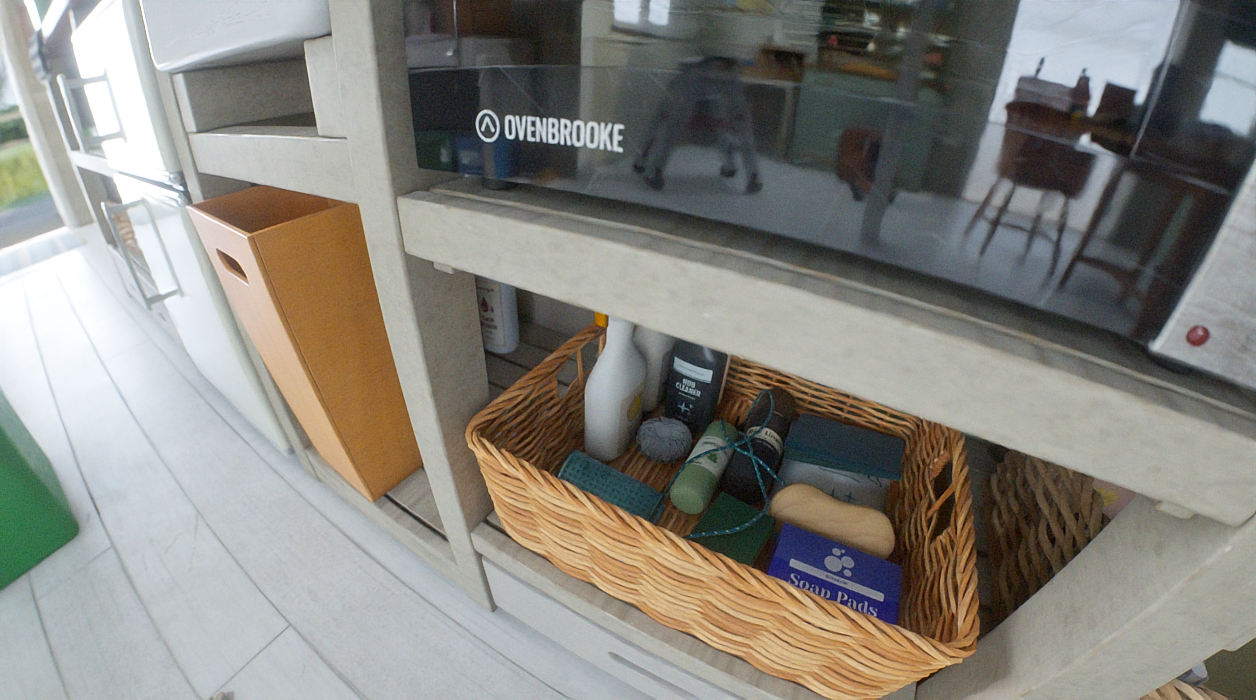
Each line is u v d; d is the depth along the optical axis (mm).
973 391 165
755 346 209
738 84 168
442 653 553
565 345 538
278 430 744
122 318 1232
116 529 624
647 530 344
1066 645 200
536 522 433
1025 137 126
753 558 388
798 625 303
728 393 705
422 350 355
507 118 228
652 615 418
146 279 1003
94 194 1152
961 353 162
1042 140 123
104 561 569
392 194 285
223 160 408
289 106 501
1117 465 143
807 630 300
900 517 505
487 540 487
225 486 742
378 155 273
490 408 438
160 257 693
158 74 408
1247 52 76
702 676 397
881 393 187
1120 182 115
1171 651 152
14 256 1738
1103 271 129
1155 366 151
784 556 389
